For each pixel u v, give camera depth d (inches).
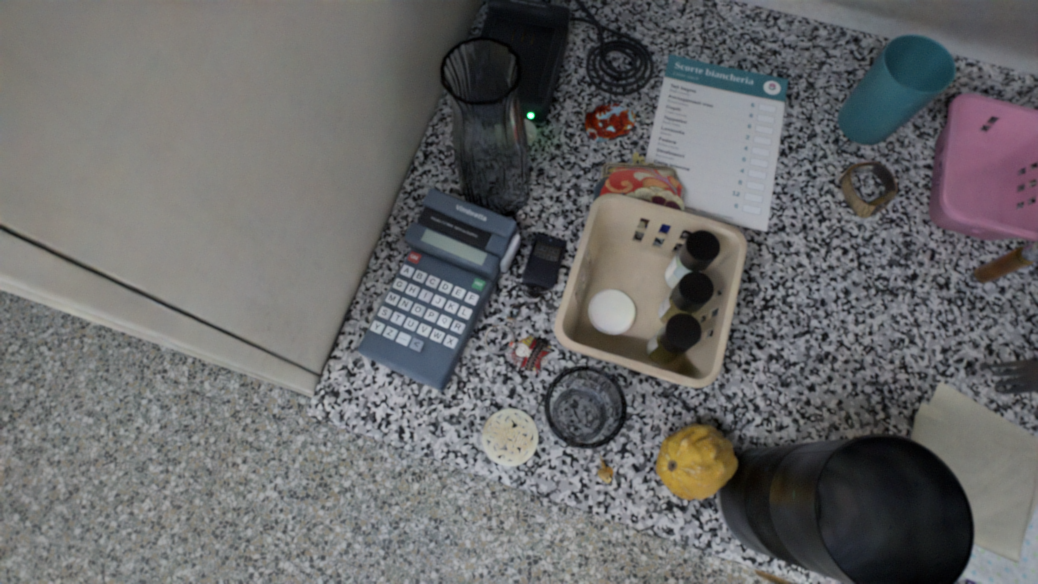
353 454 56.63
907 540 16.05
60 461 56.91
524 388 22.99
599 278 24.22
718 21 26.45
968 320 23.48
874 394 22.65
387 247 24.96
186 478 56.21
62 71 9.47
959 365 22.93
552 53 25.62
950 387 22.60
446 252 22.92
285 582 53.21
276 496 55.55
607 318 23.21
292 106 16.16
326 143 18.58
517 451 21.95
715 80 27.24
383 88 21.41
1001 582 19.95
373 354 22.34
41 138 9.46
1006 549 20.18
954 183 25.26
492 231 23.20
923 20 23.86
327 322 22.72
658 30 28.09
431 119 26.96
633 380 23.01
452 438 22.45
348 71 18.57
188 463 56.65
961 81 25.20
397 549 53.93
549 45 26.34
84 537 54.69
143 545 54.39
